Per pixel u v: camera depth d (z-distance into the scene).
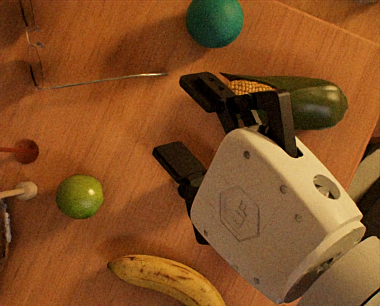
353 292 0.312
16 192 0.559
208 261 0.609
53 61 0.616
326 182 0.355
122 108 0.614
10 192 0.542
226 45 0.583
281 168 0.342
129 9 0.617
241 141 0.356
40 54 0.616
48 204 0.611
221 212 0.384
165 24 0.617
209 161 0.612
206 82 0.397
